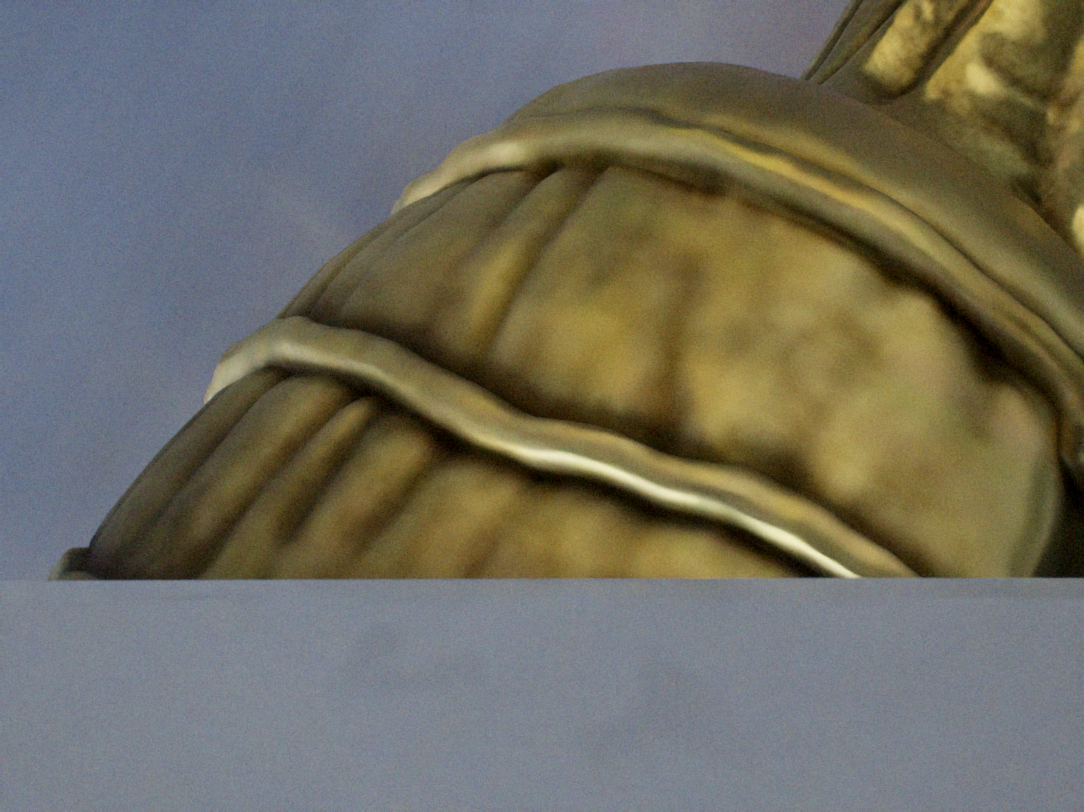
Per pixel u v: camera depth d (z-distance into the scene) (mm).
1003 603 72
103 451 170
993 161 140
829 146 128
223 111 171
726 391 118
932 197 125
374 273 131
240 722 65
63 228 169
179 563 123
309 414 125
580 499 117
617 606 72
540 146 134
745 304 121
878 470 116
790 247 124
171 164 170
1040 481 118
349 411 124
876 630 70
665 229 126
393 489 119
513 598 73
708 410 117
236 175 171
